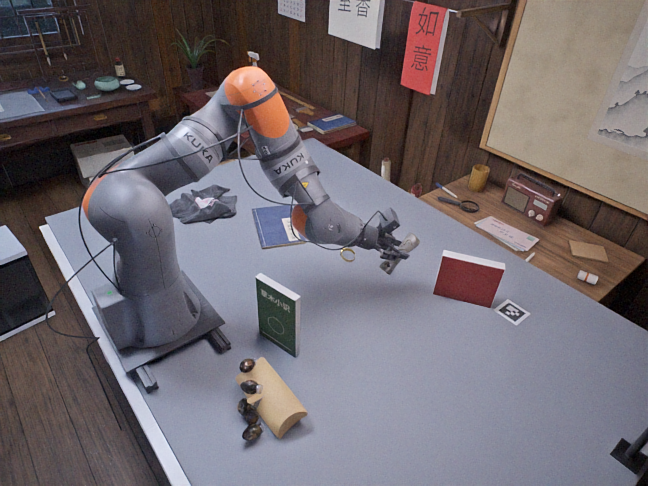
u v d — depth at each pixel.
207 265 1.549
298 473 1.005
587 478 1.022
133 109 3.078
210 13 3.797
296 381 1.194
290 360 1.247
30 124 2.739
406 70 1.983
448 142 2.372
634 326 1.400
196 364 1.224
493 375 1.233
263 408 1.090
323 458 1.033
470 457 1.049
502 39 1.917
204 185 1.968
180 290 1.229
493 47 1.996
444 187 2.169
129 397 1.141
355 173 2.106
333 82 2.916
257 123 1.125
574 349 1.317
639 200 1.715
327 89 2.987
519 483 1.007
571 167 1.869
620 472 1.036
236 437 1.065
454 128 2.311
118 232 1.009
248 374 1.150
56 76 3.258
